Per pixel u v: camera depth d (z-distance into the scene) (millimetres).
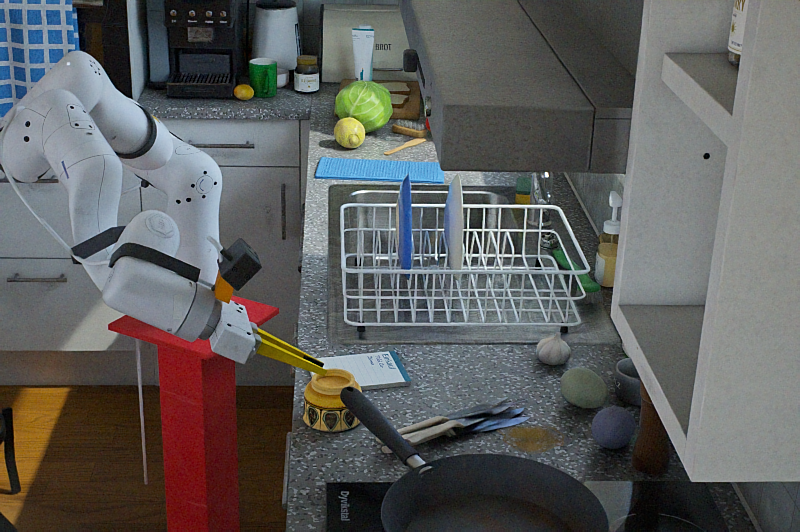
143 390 3705
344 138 2971
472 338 2055
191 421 2214
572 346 2043
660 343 813
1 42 3144
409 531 1530
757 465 690
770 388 670
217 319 1600
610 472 1689
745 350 660
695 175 833
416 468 1582
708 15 790
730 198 626
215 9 3283
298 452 1713
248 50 3769
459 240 2120
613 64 945
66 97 1723
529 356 2005
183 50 3532
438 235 2768
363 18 3624
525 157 841
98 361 3694
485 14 1109
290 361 1651
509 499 1602
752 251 637
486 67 925
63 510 3121
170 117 3308
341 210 2260
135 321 2163
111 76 3263
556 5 1157
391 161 2913
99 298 3541
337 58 3565
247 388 3735
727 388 669
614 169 848
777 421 679
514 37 1024
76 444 3412
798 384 670
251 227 3479
